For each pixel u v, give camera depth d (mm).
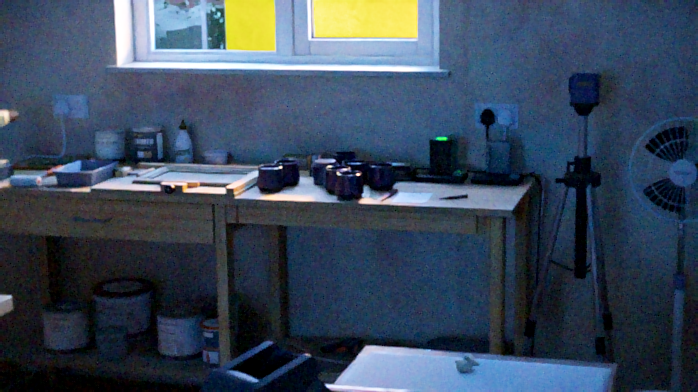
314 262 4650
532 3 4259
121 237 4162
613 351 4262
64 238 4913
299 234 4645
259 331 4764
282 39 4667
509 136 4366
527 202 4306
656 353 4372
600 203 4325
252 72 4537
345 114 4510
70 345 4448
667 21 4152
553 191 4361
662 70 4186
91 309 4941
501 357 2825
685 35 4145
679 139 4004
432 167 4231
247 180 4133
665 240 4290
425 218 3875
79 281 4931
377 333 4637
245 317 4768
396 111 4457
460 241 4485
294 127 4571
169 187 4047
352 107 4498
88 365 4371
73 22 4728
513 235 4429
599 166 4302
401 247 4548
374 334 4640
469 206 3828
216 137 4661
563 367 2751
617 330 4393
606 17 4202
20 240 4968
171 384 4873
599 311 3963
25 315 5027
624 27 4193
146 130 4566
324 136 4547
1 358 4461
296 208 3983
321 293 4666
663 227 4283
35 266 4913
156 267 4829
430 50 4541
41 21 4763
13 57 4823
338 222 3954
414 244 4533
